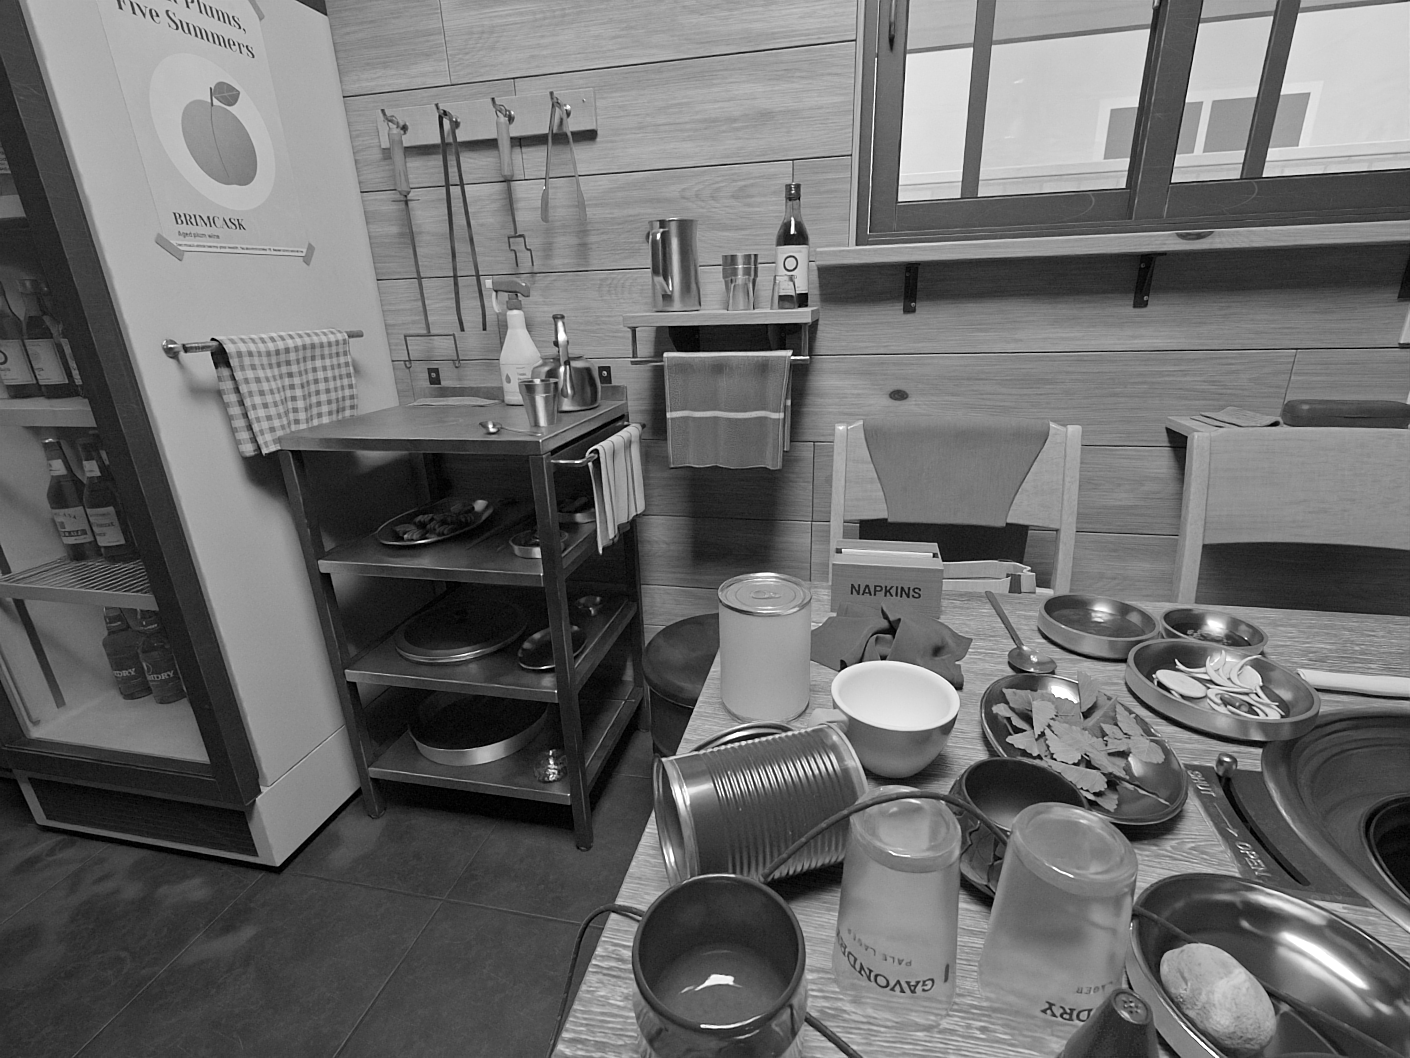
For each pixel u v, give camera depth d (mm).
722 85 1251
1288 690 579
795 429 1436
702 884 344
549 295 1455
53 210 914
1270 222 1161
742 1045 276
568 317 1462
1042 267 1238
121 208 997
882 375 1361
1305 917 369
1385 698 588
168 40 1052
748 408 1228
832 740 421
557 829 1443
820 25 1188
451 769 1426
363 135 1426
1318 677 597
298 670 1356
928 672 538
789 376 1221
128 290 1012
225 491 1182
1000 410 1335
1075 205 1249
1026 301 1262
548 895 1283
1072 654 674
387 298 1538
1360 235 1068
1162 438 1289
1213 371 1234
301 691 1366
